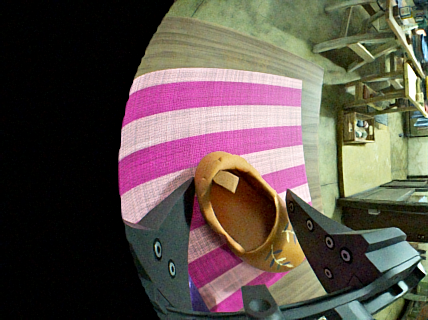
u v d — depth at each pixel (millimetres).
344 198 1508
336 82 1399
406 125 3515
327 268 76
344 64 1472
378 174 2179
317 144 181
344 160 1514
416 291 3555
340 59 1395
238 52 61
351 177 1619
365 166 1875
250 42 68
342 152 1483
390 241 74
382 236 70
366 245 62
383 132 2321
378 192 1883
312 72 157
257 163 104
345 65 1491
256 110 97
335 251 72
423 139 3432
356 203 1411
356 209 1517
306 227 84
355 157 1687
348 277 67
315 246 80
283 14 597
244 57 70
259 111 100
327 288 77
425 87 1500
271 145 118
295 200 91
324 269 77
